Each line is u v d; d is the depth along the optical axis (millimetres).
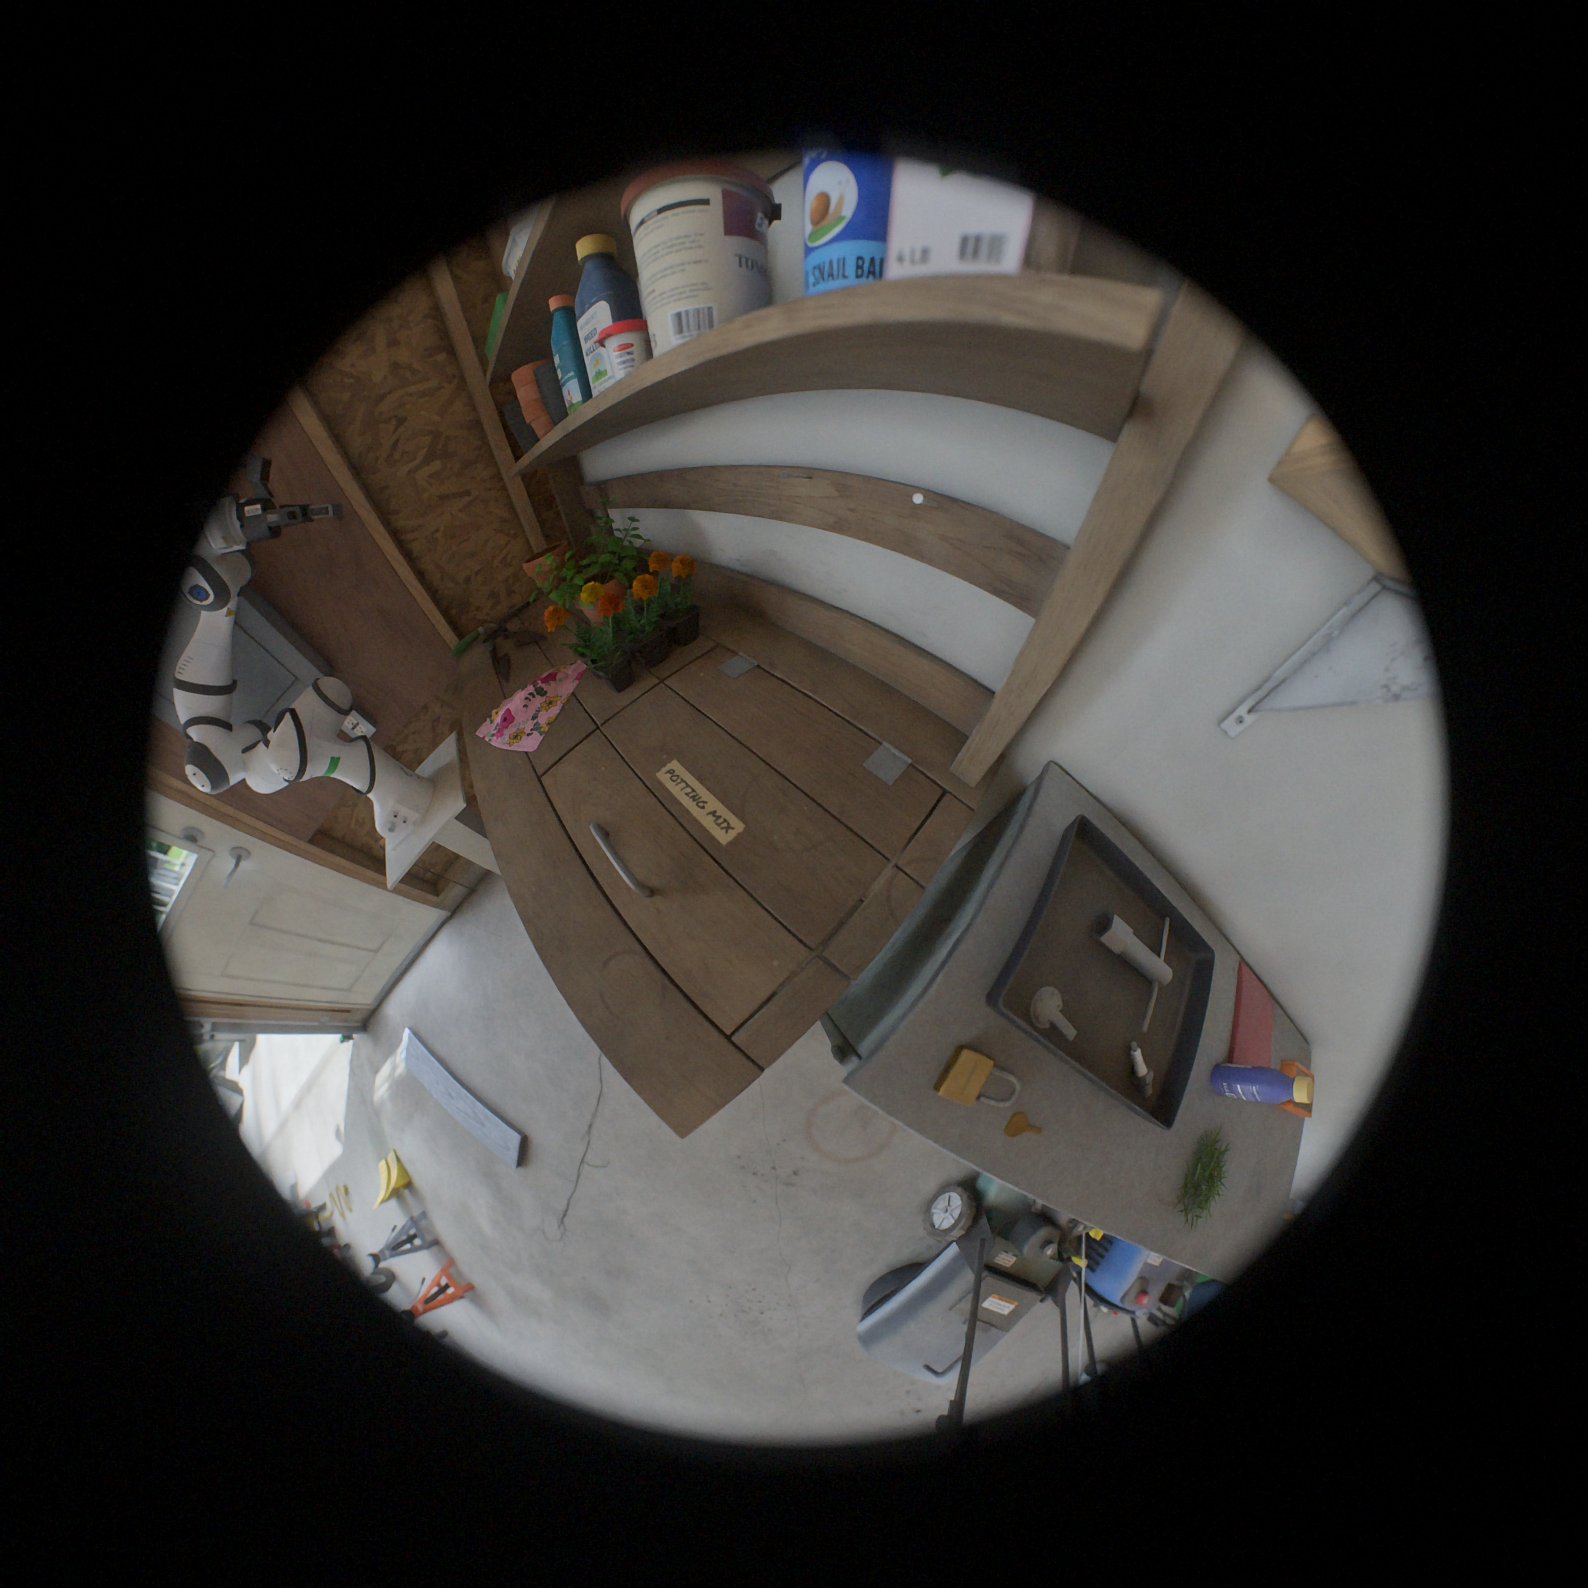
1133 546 99
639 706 425
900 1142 698
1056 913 244
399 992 750
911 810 349
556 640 539
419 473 252
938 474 206
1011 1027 201
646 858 319
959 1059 181
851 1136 723
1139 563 138
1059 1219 281
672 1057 224
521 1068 738
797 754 383
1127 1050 164
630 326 81
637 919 288
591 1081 769
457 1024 762
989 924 248
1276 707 84
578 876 305
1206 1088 112
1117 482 80
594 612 484
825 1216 545
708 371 105
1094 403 52
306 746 179
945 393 127
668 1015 244
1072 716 287
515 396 281
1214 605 105
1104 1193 90
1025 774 392
